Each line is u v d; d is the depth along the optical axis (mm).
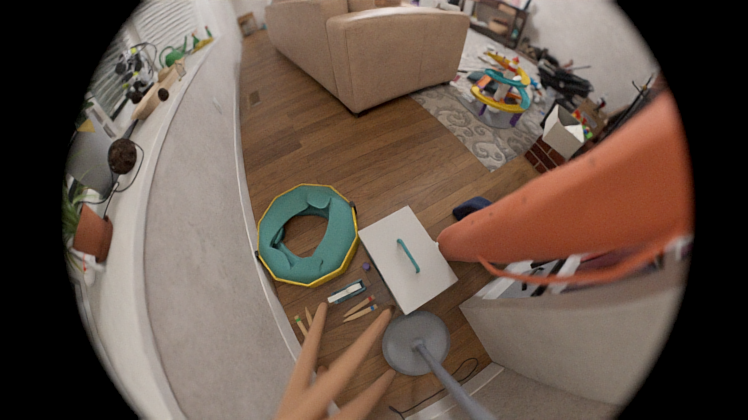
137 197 196
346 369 238
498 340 456
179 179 377
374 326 434
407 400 508
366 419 471
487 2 1582
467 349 586
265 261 668
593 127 757
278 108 1195
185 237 338
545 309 251
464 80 1331
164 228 272
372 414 482
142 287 150
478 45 1875
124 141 183
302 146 1011
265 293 605
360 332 631
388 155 968
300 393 189
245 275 547
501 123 1082
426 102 1160
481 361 558
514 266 630
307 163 957
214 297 351
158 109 367
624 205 93
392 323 630
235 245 574
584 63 1208
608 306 120
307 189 801
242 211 748
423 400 503
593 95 1367
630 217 85
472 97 1201
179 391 109
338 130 1057
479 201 710
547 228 213
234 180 783
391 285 580
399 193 873
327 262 666
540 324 267
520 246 281
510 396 323
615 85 934
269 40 2226
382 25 632
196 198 441
